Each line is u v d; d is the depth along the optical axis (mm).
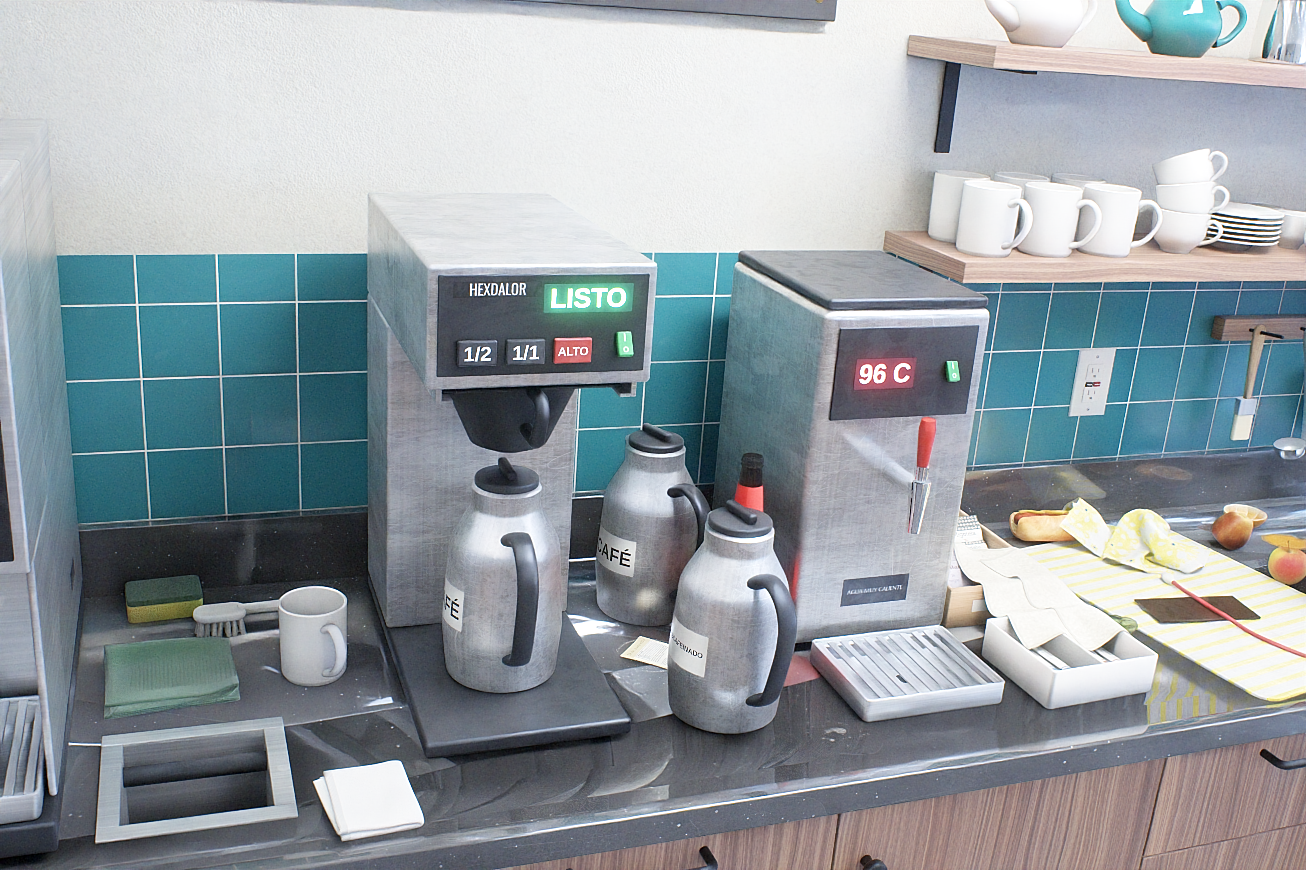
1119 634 1765
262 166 1673
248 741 1488
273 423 1786
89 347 1672
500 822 1362
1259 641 1872
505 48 1727
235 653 1650
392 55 1682
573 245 1417
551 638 1556
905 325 1640
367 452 1845
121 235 1643
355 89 1680
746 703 1534
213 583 1811
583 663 1630
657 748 1515
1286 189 2249
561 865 1425
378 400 1646
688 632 1531
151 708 1502
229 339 1729
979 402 2174
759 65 1853
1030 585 1872
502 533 1497
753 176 1906
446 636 1555
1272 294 2314
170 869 1252
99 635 1666
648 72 1803
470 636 1522
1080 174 2095
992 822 1629
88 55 1563
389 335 1552
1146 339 2250
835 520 1702
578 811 1390
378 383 1639
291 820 1339
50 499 1362
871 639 1746
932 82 1953
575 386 1410
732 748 1526
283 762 1429
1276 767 1785
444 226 1470
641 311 1369
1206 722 1653
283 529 1820
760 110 1876
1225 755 1739
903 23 1906
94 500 1738
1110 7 2013
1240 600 2002
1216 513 2361
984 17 1946
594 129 1804
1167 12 1883
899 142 1968
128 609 1695
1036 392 2207
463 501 1654
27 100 1556
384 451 1618
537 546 1512
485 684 1541
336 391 1801
